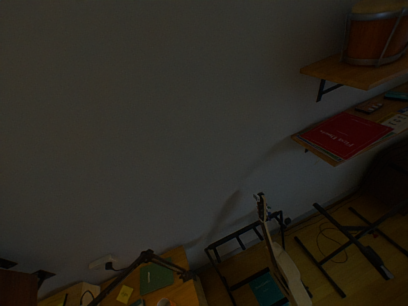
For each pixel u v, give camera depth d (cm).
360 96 91.1
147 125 59.7
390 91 92.5
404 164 127.6
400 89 94.1
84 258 91.6
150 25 44.0
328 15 58.5
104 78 47.3
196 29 47.9
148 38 45.4
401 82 96.7
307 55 65.0
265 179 107.2
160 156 69.3
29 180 56.8
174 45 48.4
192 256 138.4
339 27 62.7
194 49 50.7
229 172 90.6
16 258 75.1
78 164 59.4
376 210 164.5
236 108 68.2
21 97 43.5
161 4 42.3
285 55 61.9
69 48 41.3
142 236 97.9
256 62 59.7
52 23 37.9
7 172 52.9
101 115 52.6
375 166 145.6
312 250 154.7
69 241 80.1
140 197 79.0
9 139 48.0
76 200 67.9
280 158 99.3
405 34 47.2
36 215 65.6
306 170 118.9
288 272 105.6
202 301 127.6
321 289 134.7
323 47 65.4
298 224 172.9
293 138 88.7
